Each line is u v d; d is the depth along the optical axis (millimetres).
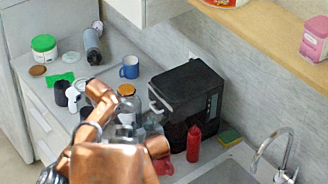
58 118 2307
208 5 1718
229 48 2053
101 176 988
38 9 2590
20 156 3306
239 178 2160
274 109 1979
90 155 995
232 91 2162
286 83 1858
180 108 1967
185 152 2165
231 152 2165
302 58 1513
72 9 2728
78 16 2782
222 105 2271
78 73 2538
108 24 2850
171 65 2493
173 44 2395
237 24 1638
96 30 2704
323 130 1798
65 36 2805
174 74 2052
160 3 1885
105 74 2529
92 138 1707
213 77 2040
